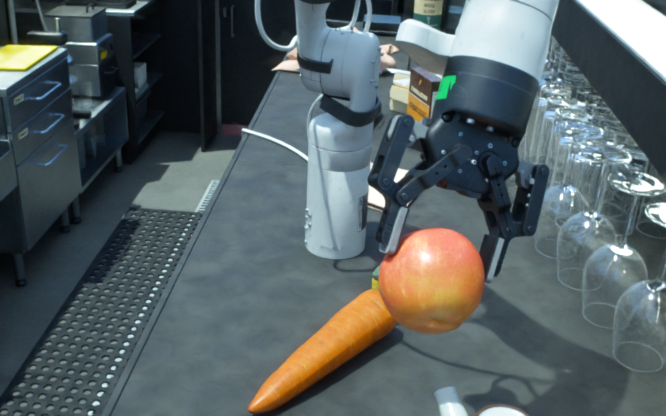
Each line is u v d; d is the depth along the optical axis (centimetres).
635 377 90.1
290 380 83.1
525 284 109.0
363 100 102.9
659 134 89.7
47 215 273.0
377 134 161.8
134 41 365.4
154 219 319.2
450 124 58.4
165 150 389.1
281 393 82.3
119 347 239.2
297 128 163.3
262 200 131.0
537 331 98.5
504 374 90.3
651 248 120.0
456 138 58.7
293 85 191.0
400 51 225.5
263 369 89.8
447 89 58.5
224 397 85.0
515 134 58.2
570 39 137.2
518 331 98.4
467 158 58.1
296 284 107.1
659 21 120.5
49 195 273.5
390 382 88.4
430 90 147.2
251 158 147.6
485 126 58.4
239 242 117.4
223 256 113.4
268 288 105.9
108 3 342.6
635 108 99.1
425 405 84.9
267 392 81.9
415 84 153.4
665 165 87.1
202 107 378.3
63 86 278.3
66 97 281.9
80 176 303.2
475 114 56.7
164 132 412.1
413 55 63.0
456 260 56.9
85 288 270.1
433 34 59.6
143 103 389.9
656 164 90.1
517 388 87.9
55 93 271.7
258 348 93.4
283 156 149.0
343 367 90.7
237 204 129.3
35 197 261.8
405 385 88.0
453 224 125.4
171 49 394.8
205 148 389.0
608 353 94.4
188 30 389.6
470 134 59.0
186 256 113.0
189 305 101.3
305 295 104.6
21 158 248.7
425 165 60.6
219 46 393.4
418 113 153.5
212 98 396.2
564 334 98.0
